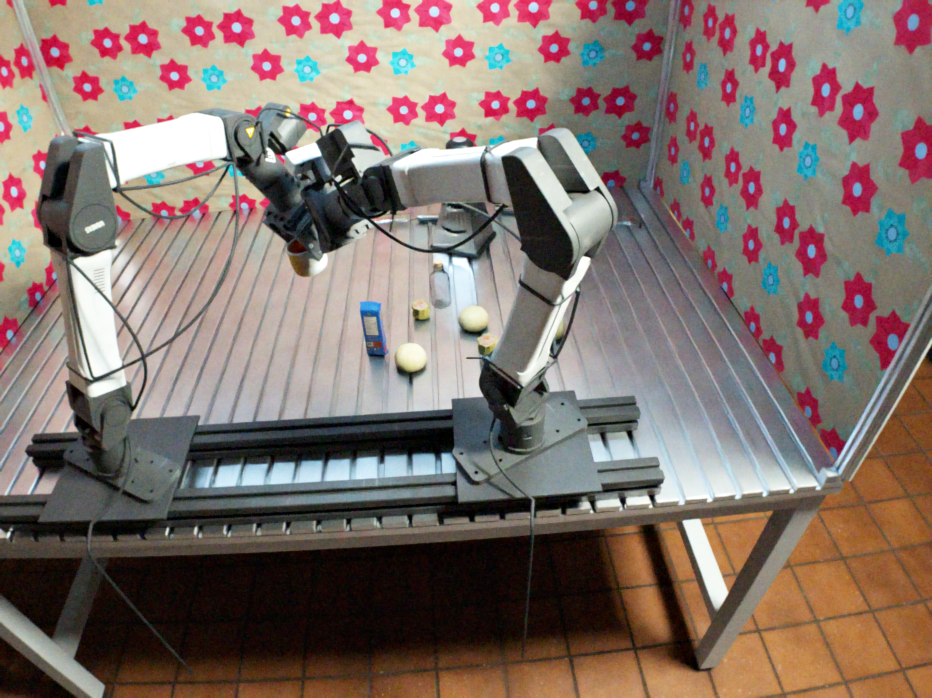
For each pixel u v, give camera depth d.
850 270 0.823
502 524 0.855
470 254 1.351
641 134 1.527
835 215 0.847
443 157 0.664
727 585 1.509
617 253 1.354
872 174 0.757
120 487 0.821
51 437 0.917
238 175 1.523
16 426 0.992
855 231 0.805
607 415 0.926
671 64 1.395
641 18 1.340
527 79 1.420
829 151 0.845
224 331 1.180
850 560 1.538
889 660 1.325
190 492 0.833
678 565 1.560
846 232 0.825
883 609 1.424
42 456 0.905
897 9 0.668
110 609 1.491
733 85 1.114
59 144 0.658
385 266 1.340
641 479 0.831
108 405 0.776
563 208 0.574
